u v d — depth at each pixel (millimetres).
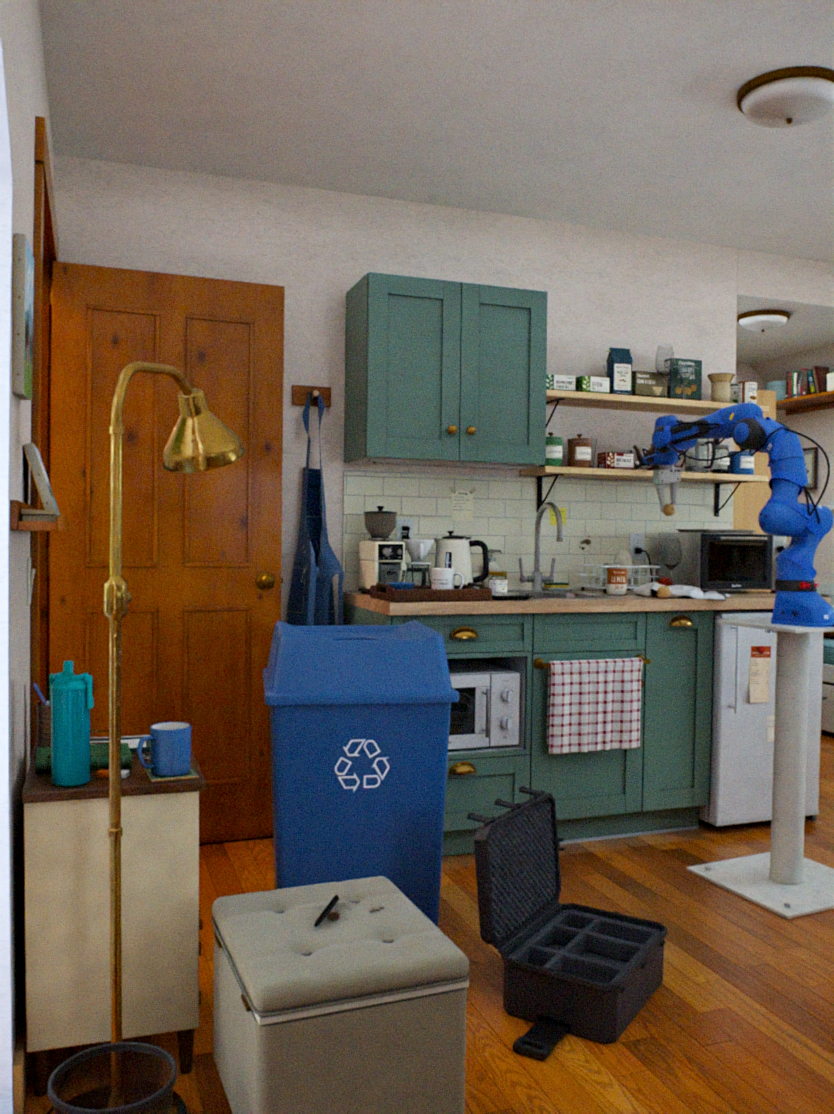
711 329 4170
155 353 3217
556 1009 2098
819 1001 2236
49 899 1799
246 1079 1534
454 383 3424
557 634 3309
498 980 2340
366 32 2432
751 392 3985
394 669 2493
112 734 1697
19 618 1986
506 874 2268
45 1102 1793
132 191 3338
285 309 3534
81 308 3125
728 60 2540
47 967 1801
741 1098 1840
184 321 3256
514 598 3260
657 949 2287
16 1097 1739
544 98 2792
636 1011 2163
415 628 2776
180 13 2345
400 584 3216
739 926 2680
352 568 3637
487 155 3226
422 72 2644
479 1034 2081
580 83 2694
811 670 3630
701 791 3521
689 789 3503
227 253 3456
